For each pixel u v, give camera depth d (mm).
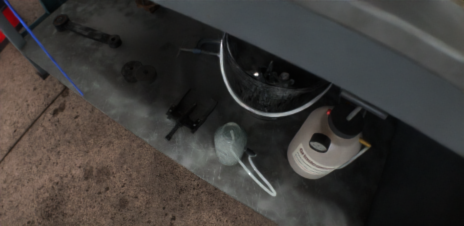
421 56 69
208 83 867
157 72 887
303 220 662
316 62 115
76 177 923
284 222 660
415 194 499
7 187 888
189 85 862
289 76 858
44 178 915
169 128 787
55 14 1052
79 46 951
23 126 1021
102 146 986
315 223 657
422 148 565
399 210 528
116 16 1030
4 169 923
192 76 880
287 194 696
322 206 679
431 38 64
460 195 358
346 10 74
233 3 114
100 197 891
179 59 915
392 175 654
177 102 809
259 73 856
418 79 88
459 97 81
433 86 86
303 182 712
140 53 929
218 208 885
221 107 824
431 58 67
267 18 110
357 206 676
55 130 1015
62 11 1060
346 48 99
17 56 1220
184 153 750
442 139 102
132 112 812
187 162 737
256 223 861
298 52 116
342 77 113
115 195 897
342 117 514
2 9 1149
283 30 111
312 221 660
